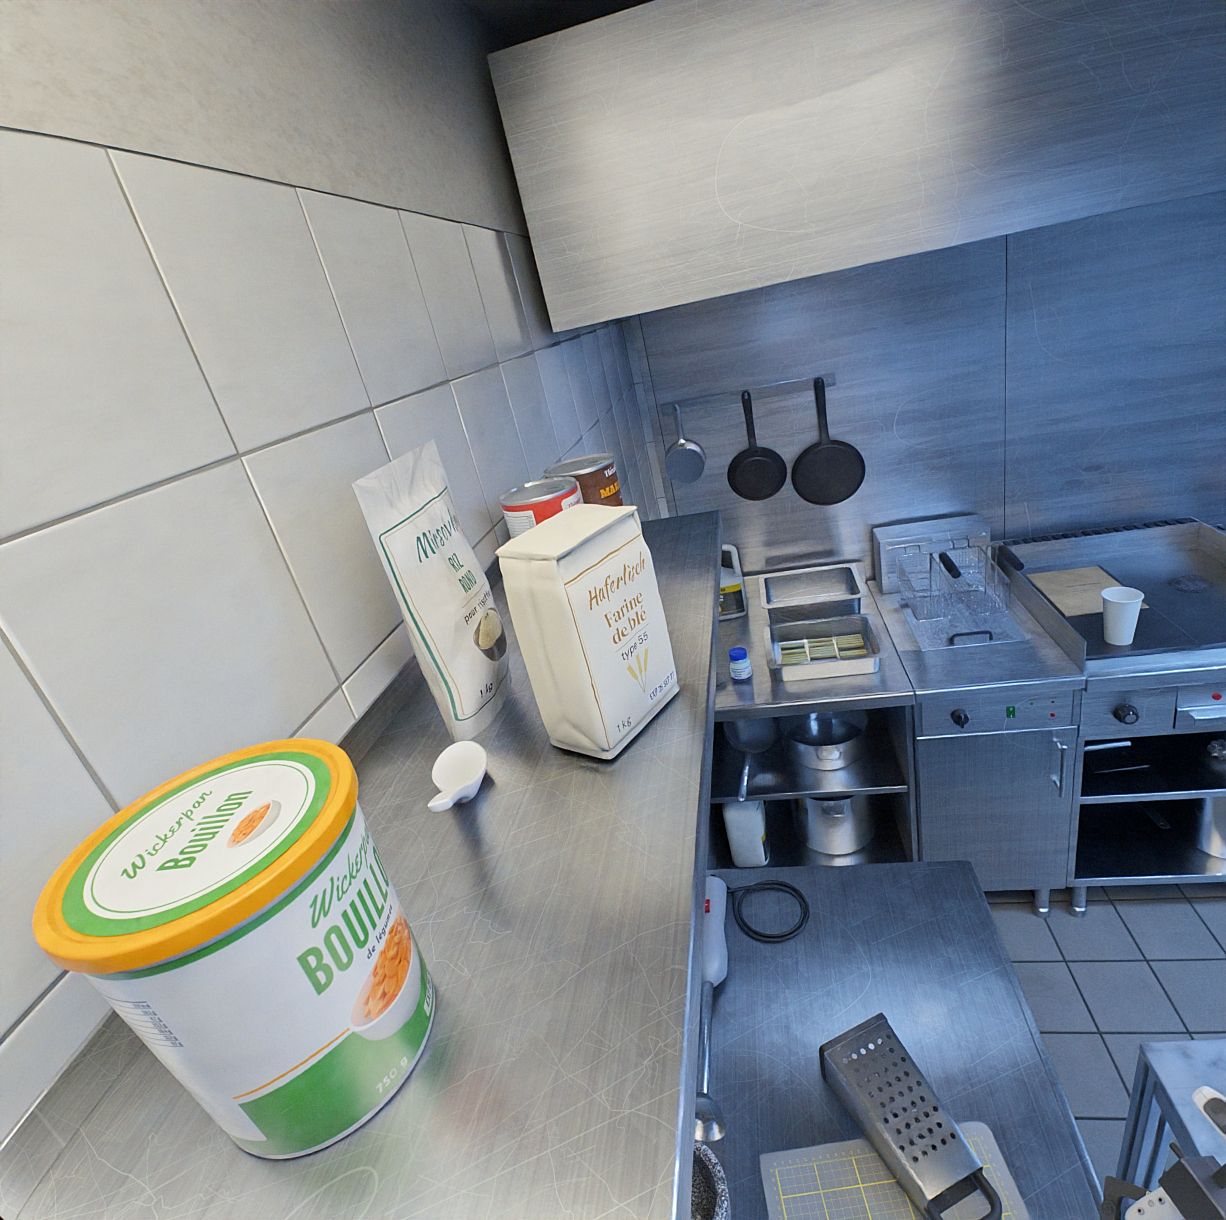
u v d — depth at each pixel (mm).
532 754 530
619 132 1085
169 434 431
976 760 1818
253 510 494
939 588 1908
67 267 377
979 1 950
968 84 993
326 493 581
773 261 1133
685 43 1022
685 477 2262
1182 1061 855
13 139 354
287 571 522
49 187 372
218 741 438
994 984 1028
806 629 2070
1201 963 1827
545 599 453
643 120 1073
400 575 505
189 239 467
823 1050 915
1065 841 1889
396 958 308
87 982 339
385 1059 299
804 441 2224
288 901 254
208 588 446
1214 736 1967
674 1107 278
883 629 2055
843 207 1085
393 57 812
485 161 1089
